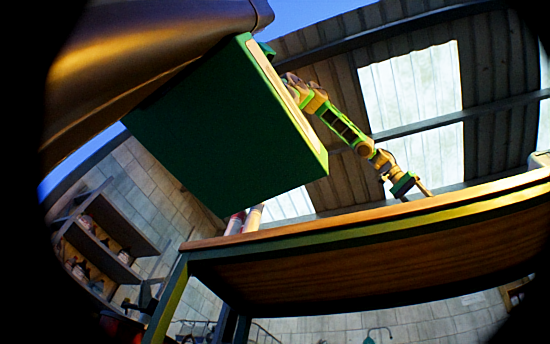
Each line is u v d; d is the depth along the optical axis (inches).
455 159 105.57
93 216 75.86
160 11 6.92
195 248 28.75
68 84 4.01
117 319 24.18
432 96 92.74
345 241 23.00
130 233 78.78
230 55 13.09
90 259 70.01
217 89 14.30
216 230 146.20
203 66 13.54
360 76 92.14
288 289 32.77
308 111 35.01
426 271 28.08
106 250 64.72
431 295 29.22
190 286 113.37
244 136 16.07
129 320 24.33
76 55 4.04
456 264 26.99
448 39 81.40
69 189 71.46
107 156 89.53
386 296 31.45
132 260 87.90
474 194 20.93
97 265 71.77
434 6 76.57
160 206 110.17
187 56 9.61
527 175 19.93
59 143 5.76
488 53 81.52
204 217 138.82
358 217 23.98
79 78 4.27
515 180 20.15
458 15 71.00
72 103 4.38
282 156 16.78
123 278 74.24
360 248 26.02
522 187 19.67
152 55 6.72
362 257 26.99
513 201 18.98
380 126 101.65
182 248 29.46
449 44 82.53
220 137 16.26
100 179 84.31
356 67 90.80
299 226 25.81
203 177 18.51
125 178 95.54
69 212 69.31
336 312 32.86
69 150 7.93
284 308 35.15
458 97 92.54
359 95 97.09
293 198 128.57
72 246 66.80
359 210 120.98
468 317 93.53
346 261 27.66
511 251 25.27
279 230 26.37
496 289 97.33
